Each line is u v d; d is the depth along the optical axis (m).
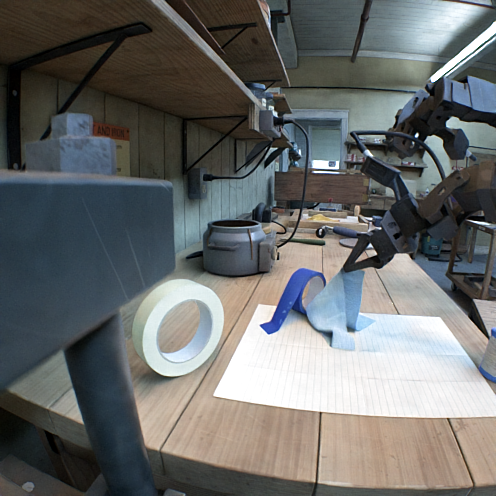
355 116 4.529
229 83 0.550
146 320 0.312
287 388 0.334
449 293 2.853
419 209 0.373
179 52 0.385
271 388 0.335
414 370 0.349
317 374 0.358
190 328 0.477
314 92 4.596
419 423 0.261
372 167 0.392
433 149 4.324
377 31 3.463
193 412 0.296
